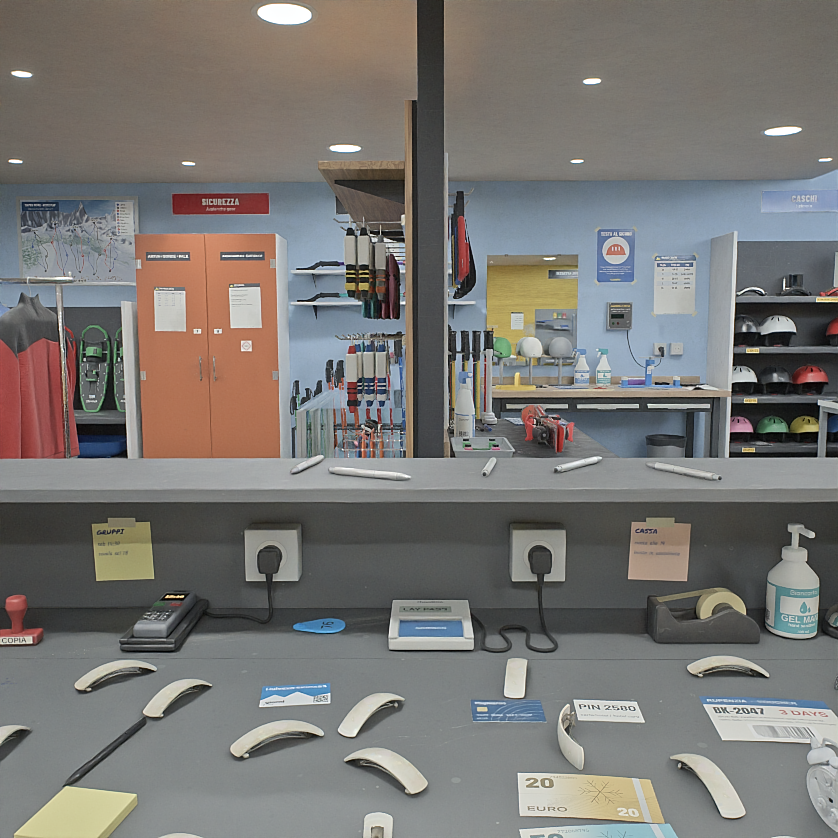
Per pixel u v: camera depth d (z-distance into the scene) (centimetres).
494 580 129.5
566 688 101.1
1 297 583.8
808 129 422.9
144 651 113.1
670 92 355.0
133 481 113.1
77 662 109.5
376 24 273.9
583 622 123.6
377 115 392.0
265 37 285.8
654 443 557.0
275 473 118.9
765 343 556.3
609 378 574.1
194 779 81.1
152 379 543.5
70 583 130.5
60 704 97.3
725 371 545.9
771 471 119.2
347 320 582.6
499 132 427.2
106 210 575.5
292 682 103.1
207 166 515.0
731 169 530.7
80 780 81.0
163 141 445.3
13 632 115.1
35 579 130.5
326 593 130.1
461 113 388.8
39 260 579.9
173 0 253.2
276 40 288.9
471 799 77.5
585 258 575.7
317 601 130.3
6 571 130.4
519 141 448.2
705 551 128.6
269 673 105.8
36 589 130.6
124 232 577.0
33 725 92.2
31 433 315.9
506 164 511.9
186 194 573.7
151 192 574.3
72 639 117.6
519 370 585.1
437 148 238.6
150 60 310.1
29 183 573.6
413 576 129.6
